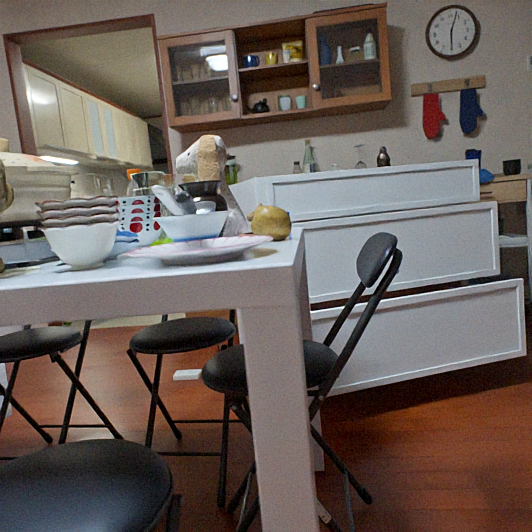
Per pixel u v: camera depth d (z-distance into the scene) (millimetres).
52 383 2335
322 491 1255
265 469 577
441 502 1169
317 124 3036
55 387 2272
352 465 1361
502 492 1186
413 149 2991
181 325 1345
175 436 1606
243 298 554
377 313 1589
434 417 1598
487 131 2932
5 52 3186
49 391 2226
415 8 2893
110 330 3327
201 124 2873
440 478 1264
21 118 3254
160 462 641
